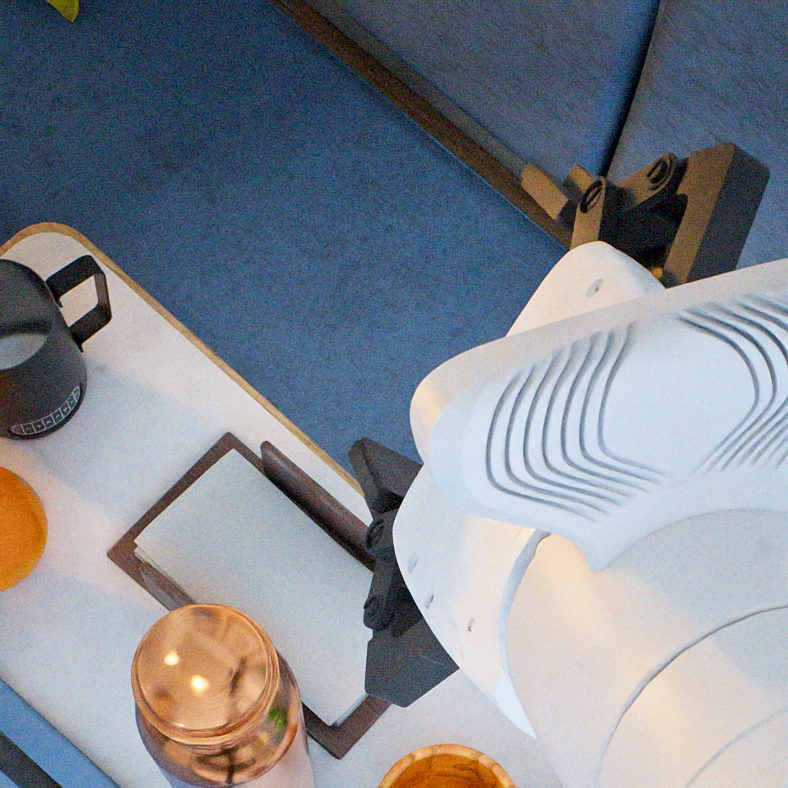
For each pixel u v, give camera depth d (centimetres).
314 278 126.6
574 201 40.1
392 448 124.0
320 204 128.1
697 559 27.6
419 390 27.4
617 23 107.9
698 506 28.5
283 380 124.4
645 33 108.7
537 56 116.5
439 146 131.0
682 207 37.8
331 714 88.2
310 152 129.1
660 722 25.8
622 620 27.6
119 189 126.7
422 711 90.7
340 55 139.6
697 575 27.3
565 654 28.6
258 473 90.9
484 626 34.4
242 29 131.2
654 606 27.3
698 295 27.3
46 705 88.6
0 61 128.3
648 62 109.4
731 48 102.1
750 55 101.4
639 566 28.0
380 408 124.6
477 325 127.1
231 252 126.4
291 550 90.0
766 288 27.1
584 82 115.0
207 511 90.0
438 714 90.8
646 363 26.5
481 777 86.3
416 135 130.7
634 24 107.4
